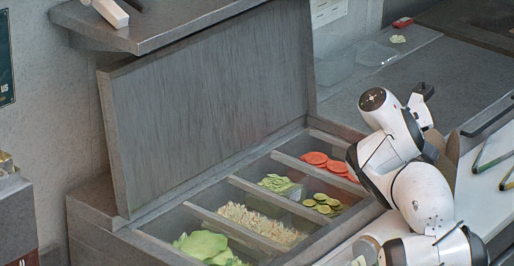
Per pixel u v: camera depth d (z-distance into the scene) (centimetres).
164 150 276.1
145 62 260.7
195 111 282.0
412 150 244.7
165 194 282.8
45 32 259.7
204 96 283.5
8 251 208.6
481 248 213.9
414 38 367.9
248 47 292.9
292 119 313.8
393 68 347.0
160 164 276.0
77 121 278.3
